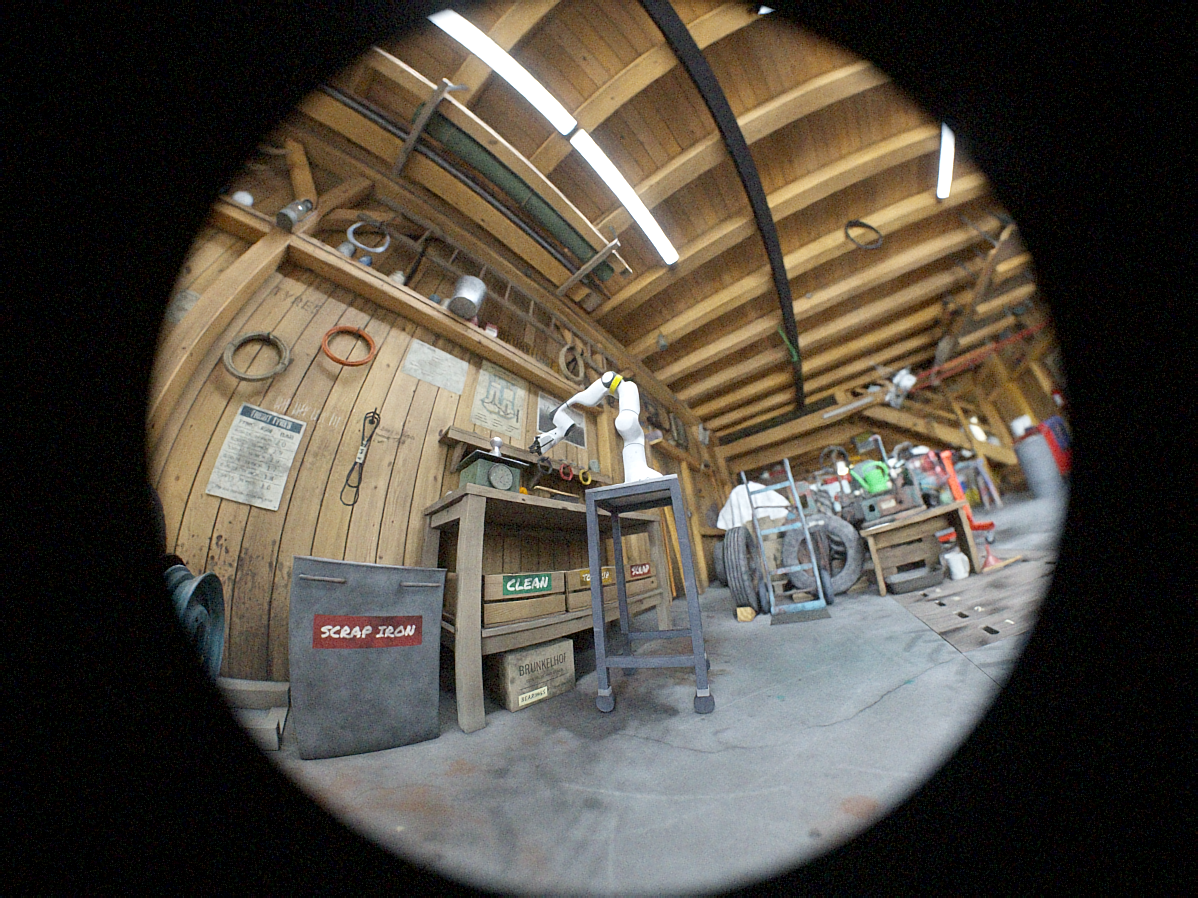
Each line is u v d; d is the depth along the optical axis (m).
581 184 1.965
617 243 2.012
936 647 0.465
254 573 0.552
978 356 2.347
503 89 1.130
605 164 1.620
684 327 3.480
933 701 0.281
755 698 0.643
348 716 0.357
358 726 0.361
